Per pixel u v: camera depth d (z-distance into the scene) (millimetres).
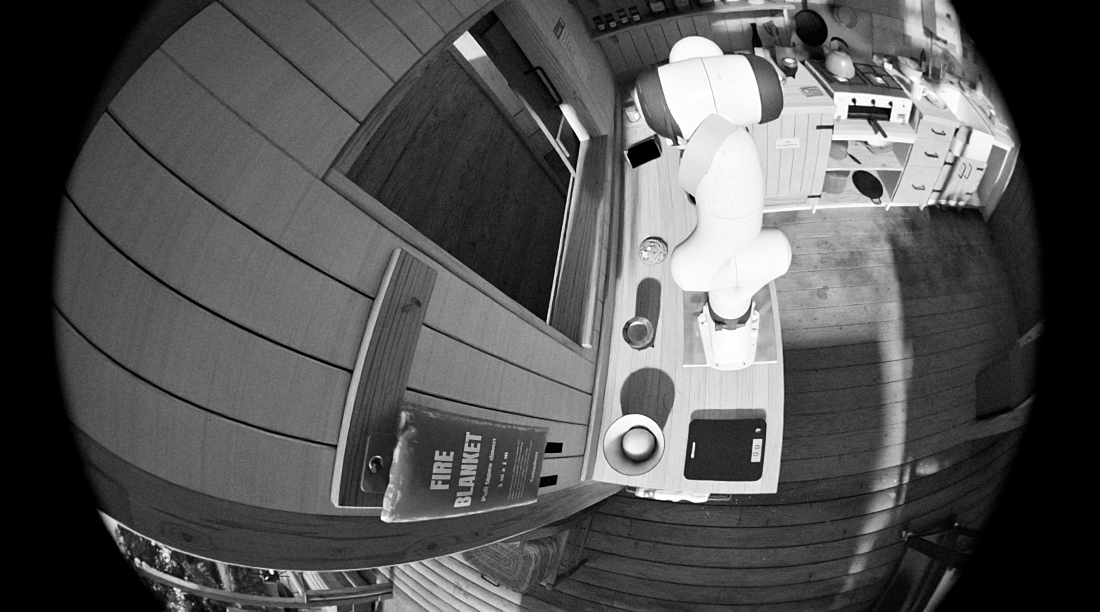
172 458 91
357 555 239
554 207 2428
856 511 739
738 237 405
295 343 242
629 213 1153
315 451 239
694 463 681
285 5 158
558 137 1018
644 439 749
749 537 1030
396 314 340
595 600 1210
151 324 100
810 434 1106
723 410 718
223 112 146
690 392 787
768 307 746
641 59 1439
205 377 149
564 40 916
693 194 411
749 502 1128
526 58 877
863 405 977
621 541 1351
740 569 954
